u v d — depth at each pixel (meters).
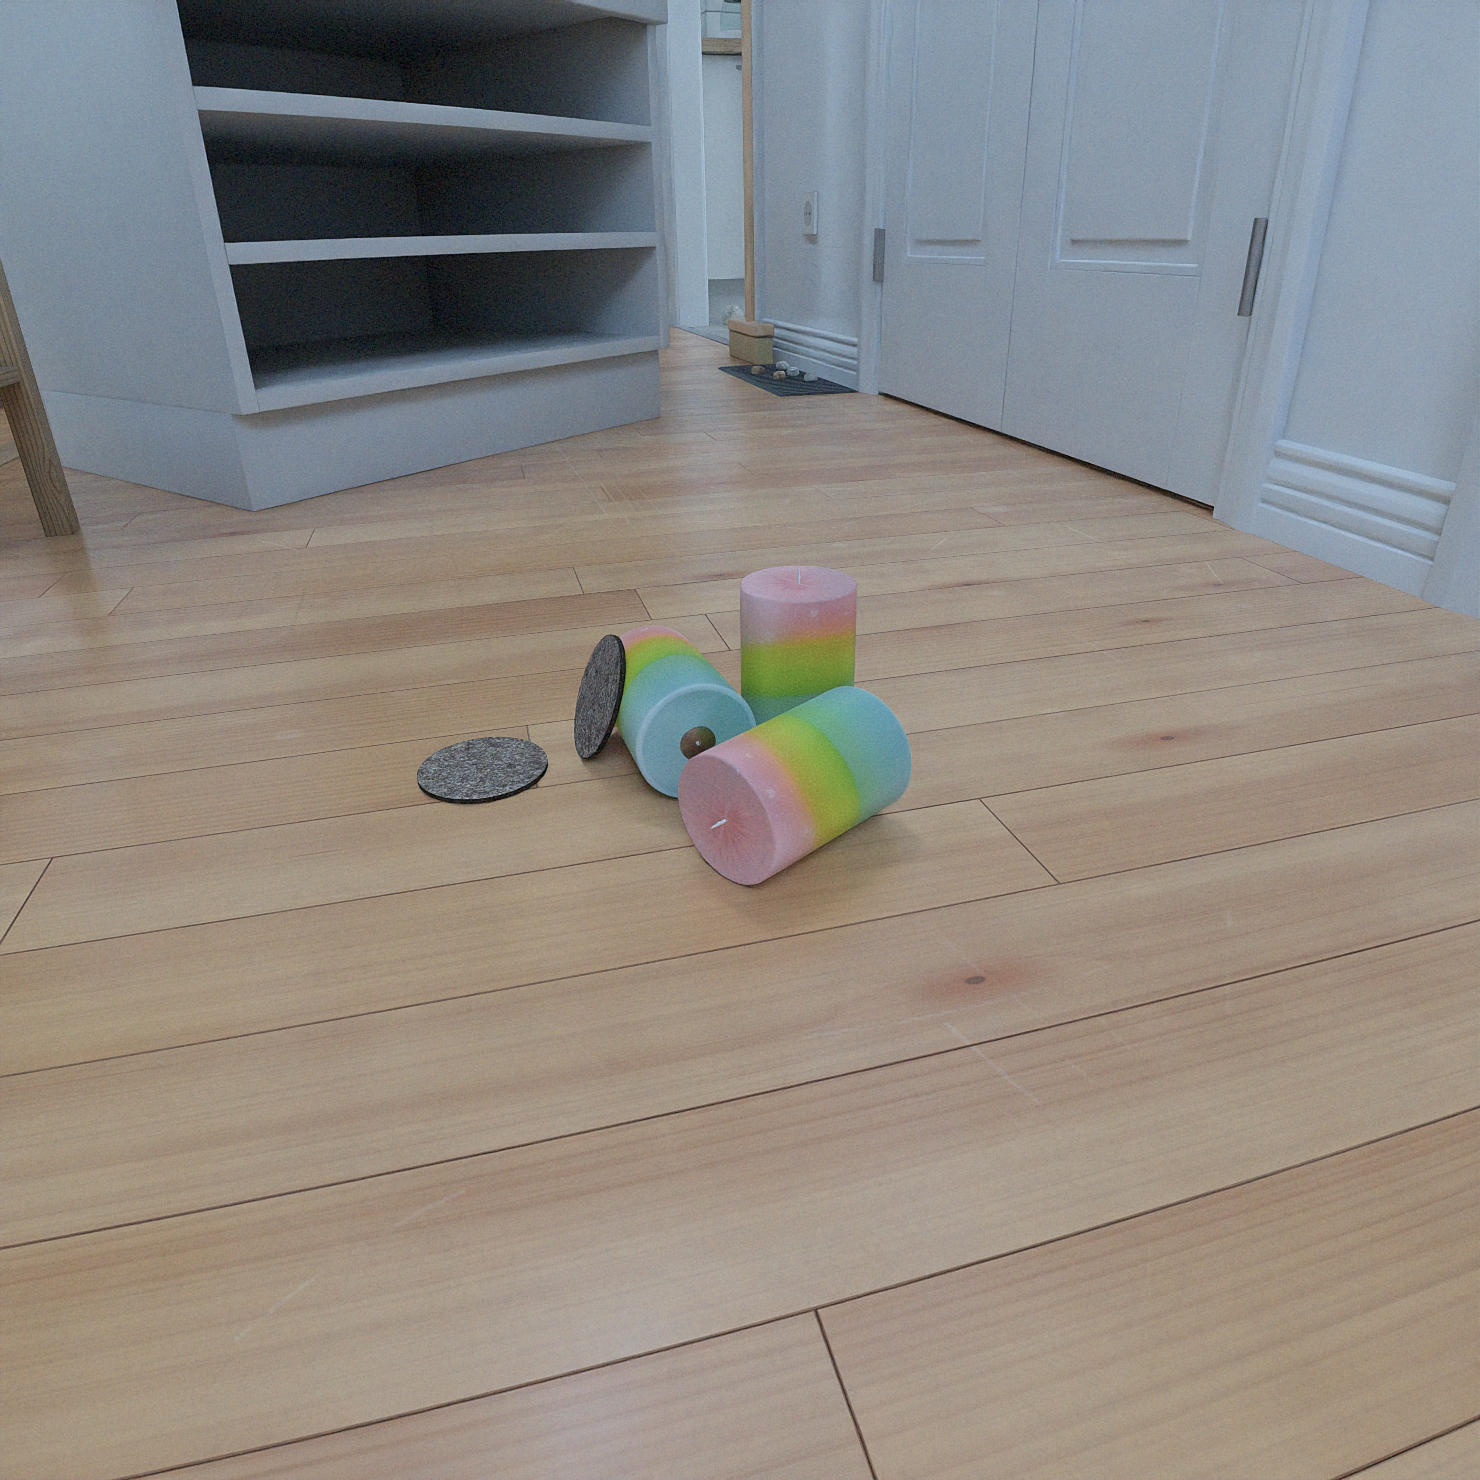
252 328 1.623
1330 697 0.631
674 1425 0.248
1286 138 0.866
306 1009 0.390
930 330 1.625
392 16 1.348
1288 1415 0.244
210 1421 0.248
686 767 0.457
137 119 0.985
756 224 2.391
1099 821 0.504
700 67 3.108
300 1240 0.297
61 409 1.373
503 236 1.294
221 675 0.701
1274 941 0.415
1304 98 0.837
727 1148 0.327
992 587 0.839
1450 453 0.770
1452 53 0.711
